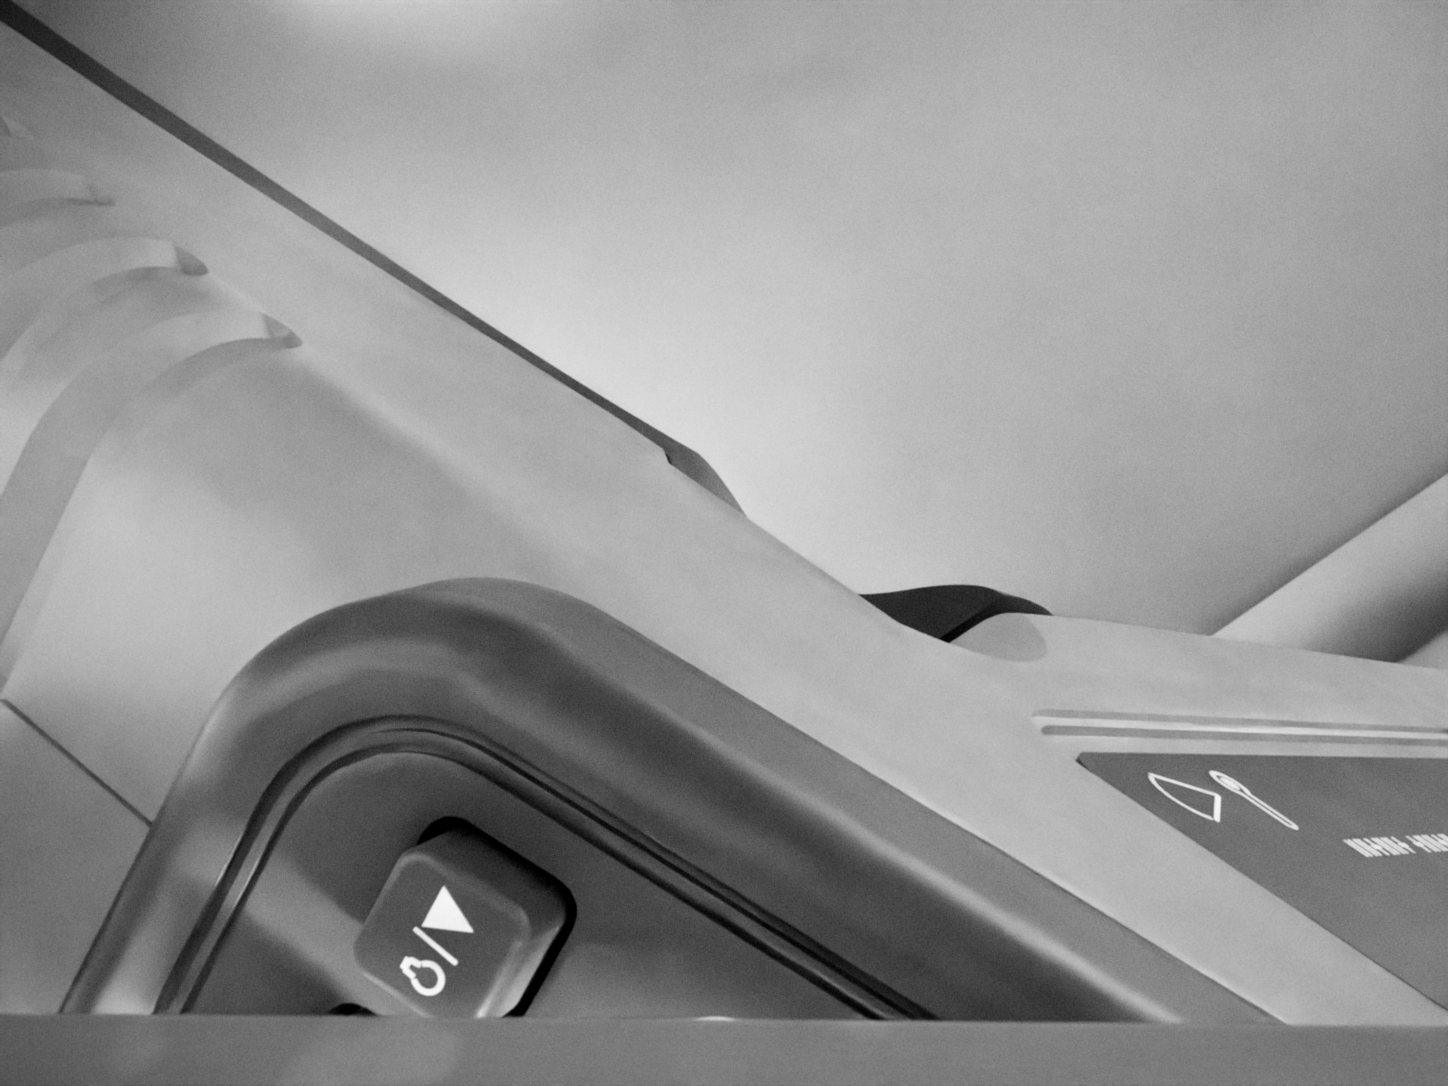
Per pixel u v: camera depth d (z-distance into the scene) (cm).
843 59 19.8
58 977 11.1
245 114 19.3
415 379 11.9
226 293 11.7
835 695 10.4
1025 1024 6.0
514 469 11.3
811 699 10.2
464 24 19.3
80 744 11.0
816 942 9.0
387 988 9.2
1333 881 11.9
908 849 9.1
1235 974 9.6
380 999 9.5
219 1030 5.9
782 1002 9.0
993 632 13.5
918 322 20.6
